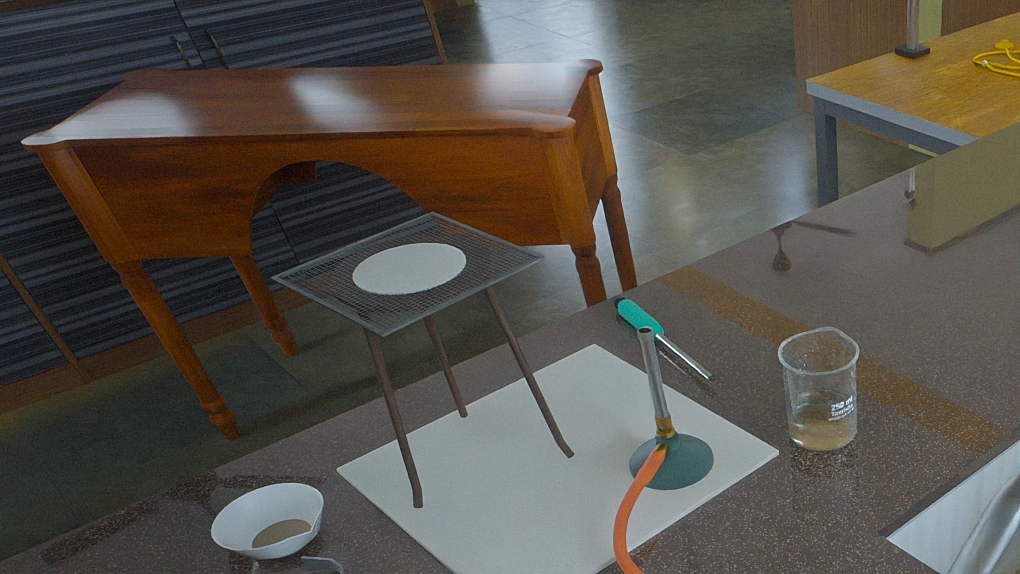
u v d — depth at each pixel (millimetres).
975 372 1005
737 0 5499
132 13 2266
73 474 2279
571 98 2035
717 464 878
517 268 736
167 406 2488
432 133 1899
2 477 2269
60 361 2494
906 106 1866
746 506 844
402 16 2695
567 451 873
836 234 1246
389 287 712
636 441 903
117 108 1977
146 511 835
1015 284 1148
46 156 1855
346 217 2845
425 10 2734
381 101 2015
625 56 4710
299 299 2862
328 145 1904
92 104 1994
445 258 747
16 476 2272
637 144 3852
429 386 981
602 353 1018
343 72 2156
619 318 1084
